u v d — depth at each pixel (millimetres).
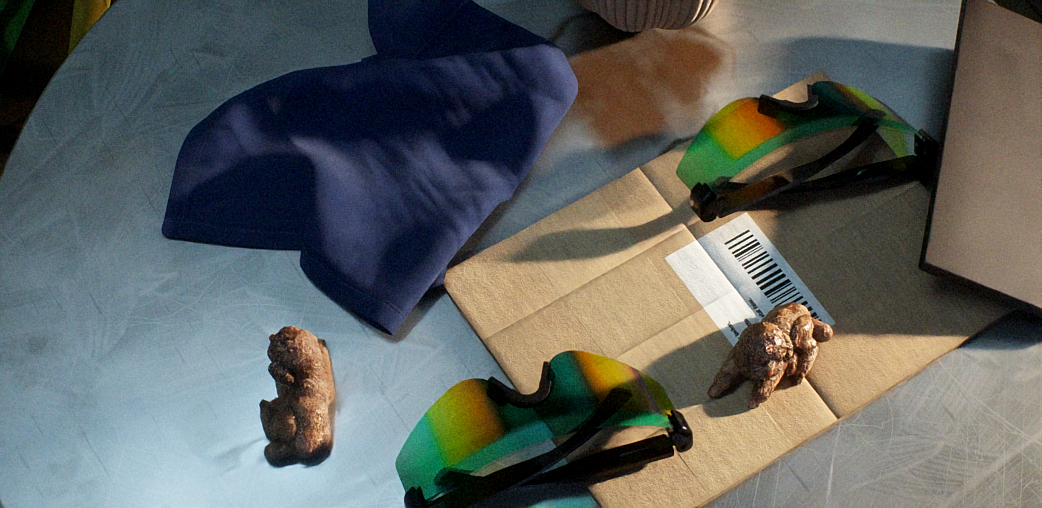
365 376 926
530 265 953
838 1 1048
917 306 944
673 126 1003
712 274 952
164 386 921
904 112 1010
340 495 893
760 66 1024
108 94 1009
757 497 896
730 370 915
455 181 973
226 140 990
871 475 902
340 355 931
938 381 928
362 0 1043
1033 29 1014
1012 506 894
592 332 934
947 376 929
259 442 907
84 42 1027
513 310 940
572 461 899
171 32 1031
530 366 925
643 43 1030
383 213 962
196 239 961
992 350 937
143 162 987
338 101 990
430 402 919
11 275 951
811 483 899
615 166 990
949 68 1026
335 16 1037
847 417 918
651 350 930
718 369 925
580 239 961
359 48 1026
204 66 1019
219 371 926
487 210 958
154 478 896
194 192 976
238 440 907
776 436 907
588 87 1014
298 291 949
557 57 993
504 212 974
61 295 946
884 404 921
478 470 901
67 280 950
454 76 984
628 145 996
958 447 910
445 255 942
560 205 977
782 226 967
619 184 978
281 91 989
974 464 905
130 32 1030
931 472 903
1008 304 938
